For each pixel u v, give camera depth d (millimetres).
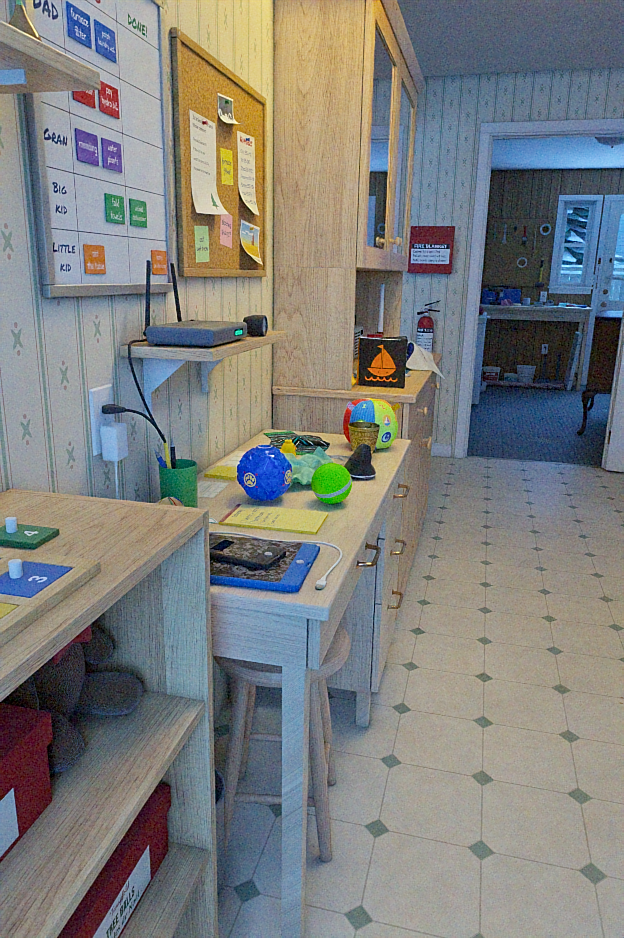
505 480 4201
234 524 1286
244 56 1684
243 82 1654
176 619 937
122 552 756
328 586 1047
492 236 7877
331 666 1354
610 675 2153
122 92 1149
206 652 940
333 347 2064
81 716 921
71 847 713
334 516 1350
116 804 771
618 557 3071
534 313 7521
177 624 939
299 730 1063
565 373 8093
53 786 796
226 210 1634
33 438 1010
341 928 1303
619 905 1363
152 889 964
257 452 1396
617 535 3335
